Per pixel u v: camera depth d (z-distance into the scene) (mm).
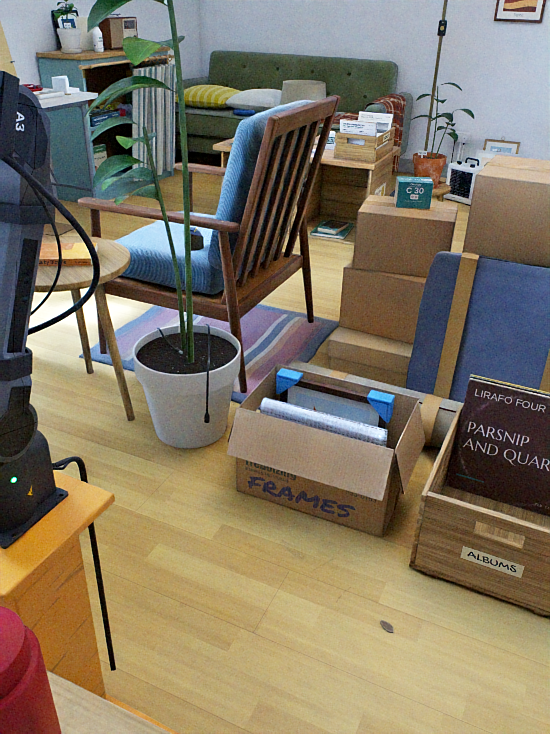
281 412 1637
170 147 4483
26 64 3707
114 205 2065
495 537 1397
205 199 4221
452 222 2035
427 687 1277
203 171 2529
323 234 3584
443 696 1262
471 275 1920
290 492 1685
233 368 1831
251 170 1885
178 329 1939
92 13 1365
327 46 4822
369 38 4675
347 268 2217
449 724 1213
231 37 5100
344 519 1649
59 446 1921
